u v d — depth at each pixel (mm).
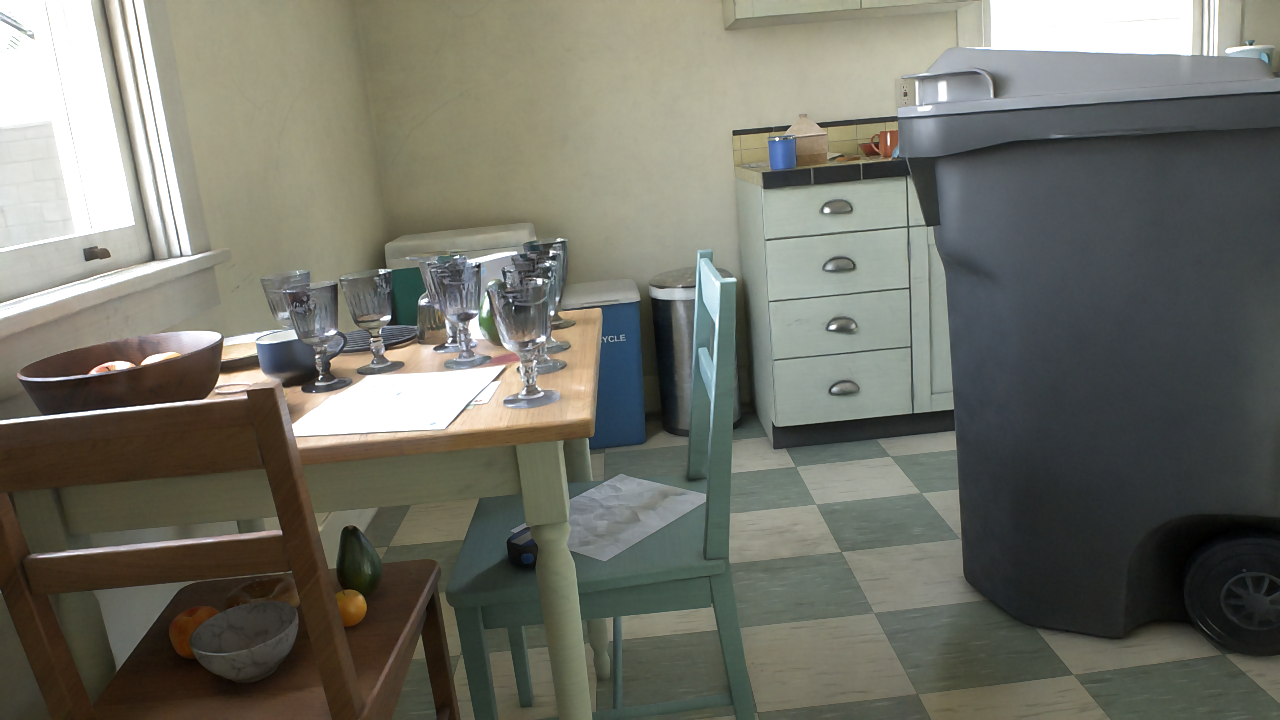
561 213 3379
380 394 1247
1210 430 1582
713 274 1370
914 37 3274
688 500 1557
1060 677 1693
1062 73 1537
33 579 943
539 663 1918
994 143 1579
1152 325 1580
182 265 1663
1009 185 1630
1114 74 1492
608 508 1555
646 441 3243
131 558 944
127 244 1657
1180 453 1618
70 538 1140
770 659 1853
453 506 2813
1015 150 1608
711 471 1304
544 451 1122
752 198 2969
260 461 913
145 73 1677
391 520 2748
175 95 1750
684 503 1546
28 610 950
